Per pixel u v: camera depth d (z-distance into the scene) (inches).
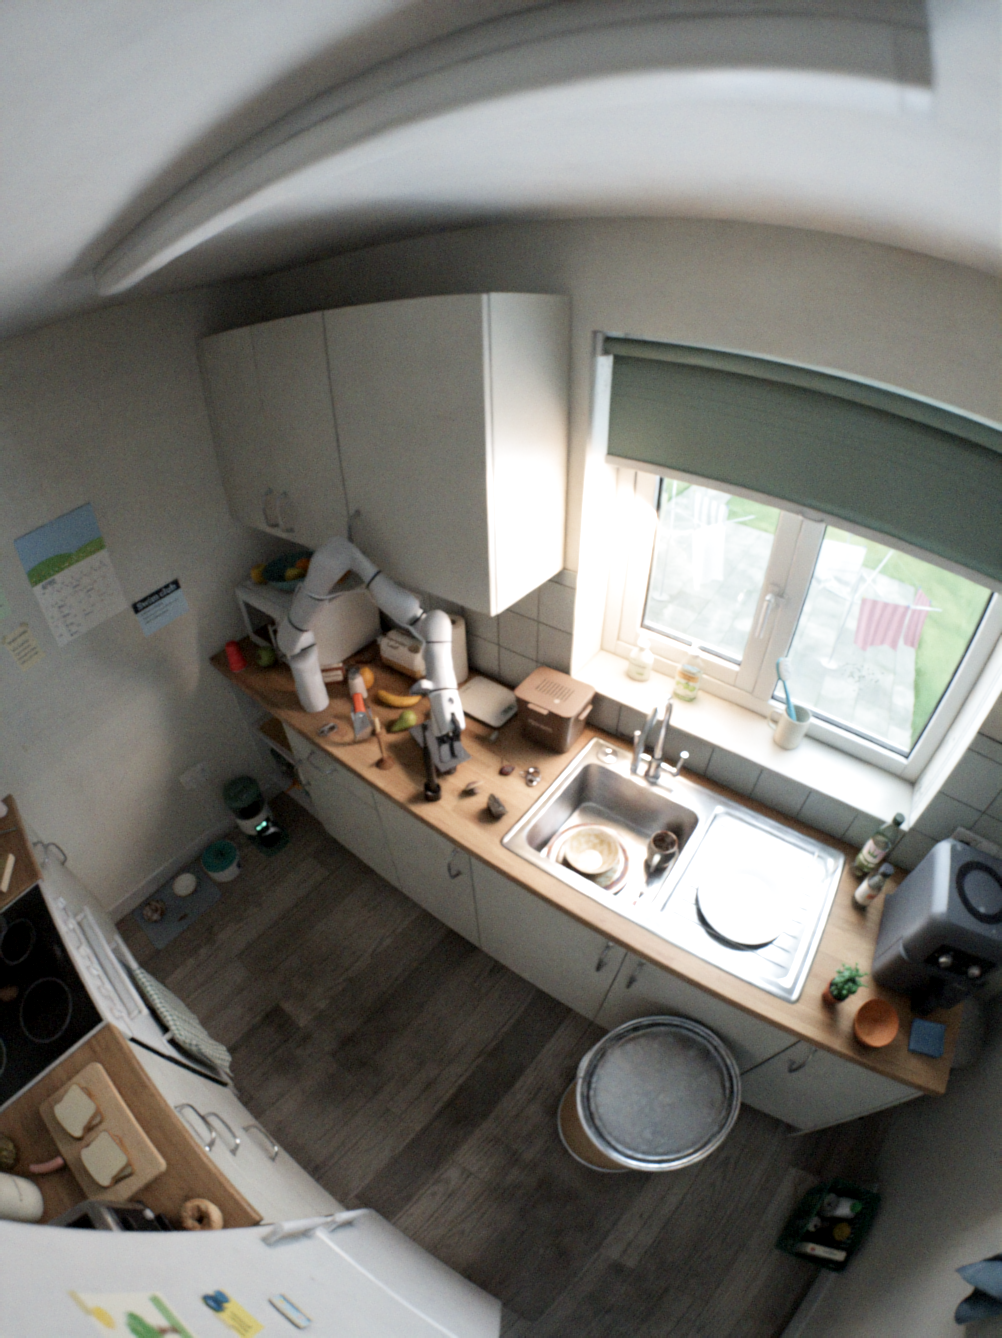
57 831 65.01
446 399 39.84
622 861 58.27
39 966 38.68
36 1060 30.74
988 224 11.80
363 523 54.92
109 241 19.77
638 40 5.67
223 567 77.06
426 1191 49.36
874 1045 31.91
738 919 45.54
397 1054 65.36
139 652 69.83
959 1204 23.53
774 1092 46.21
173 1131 29.13
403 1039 67.25
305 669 65.85
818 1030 35.80
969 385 24.74
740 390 38.31
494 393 38.13
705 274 32.59
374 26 6.35
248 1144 40.76
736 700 60.69
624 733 64.87
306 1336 12.55
